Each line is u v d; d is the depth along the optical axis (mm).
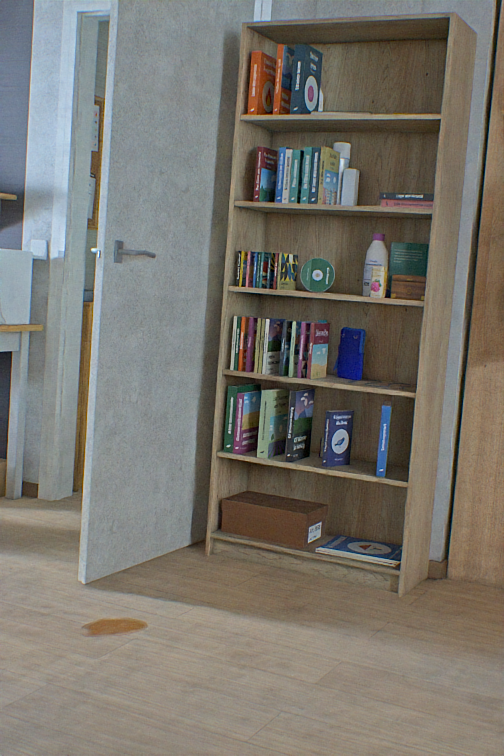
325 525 3733
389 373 3589
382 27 3338
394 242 3445
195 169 3494
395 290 3338
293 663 2691
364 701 2480
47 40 4193
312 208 3396
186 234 3490
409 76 3494
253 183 3639
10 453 4270
